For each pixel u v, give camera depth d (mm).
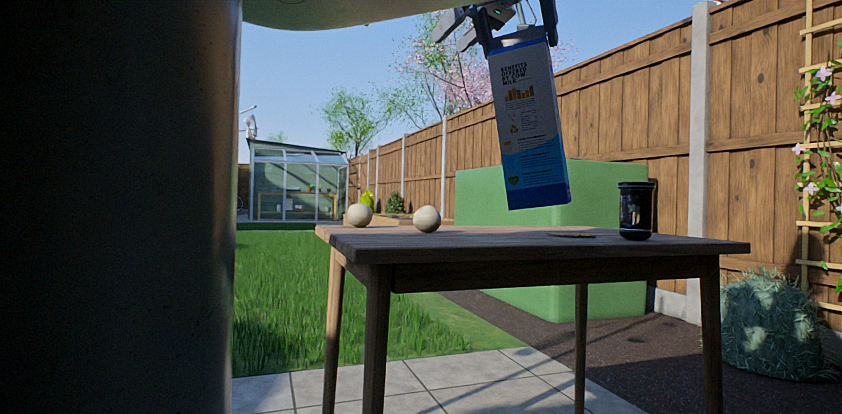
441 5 428
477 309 2683
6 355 106
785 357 1710
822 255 1943
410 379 1621
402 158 7795
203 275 149
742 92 2296
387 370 1700
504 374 1690
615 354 1946
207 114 149
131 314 127
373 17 459
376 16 456
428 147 6674
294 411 1360
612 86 3150
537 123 595
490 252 627
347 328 2201
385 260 574
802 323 1709
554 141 588
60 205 113
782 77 2119
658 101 2786
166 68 135
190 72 142
